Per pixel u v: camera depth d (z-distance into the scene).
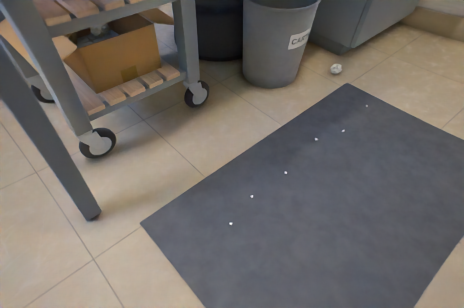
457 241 0.754
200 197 0.810
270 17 0.933
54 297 0.651
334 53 1.314
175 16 0.811
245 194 0.820
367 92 1.138
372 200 0.820
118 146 0.930
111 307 0.638
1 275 0.682
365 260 0.712
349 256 0.717
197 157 0.909
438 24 1.400
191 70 0.917
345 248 0.729
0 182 0.836
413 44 1.369
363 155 0.926
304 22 0.962
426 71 1.233
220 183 0.842
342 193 0.832
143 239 0.734
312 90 1.141
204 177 0.860
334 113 1.051
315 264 0.701
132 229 0.751
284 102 1.091
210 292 0.656
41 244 0.724
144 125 0.994
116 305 0.640
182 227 0.752
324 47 1.334
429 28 1.428
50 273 0.681
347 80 1.186
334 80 1.185
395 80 1.191
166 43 1.336
